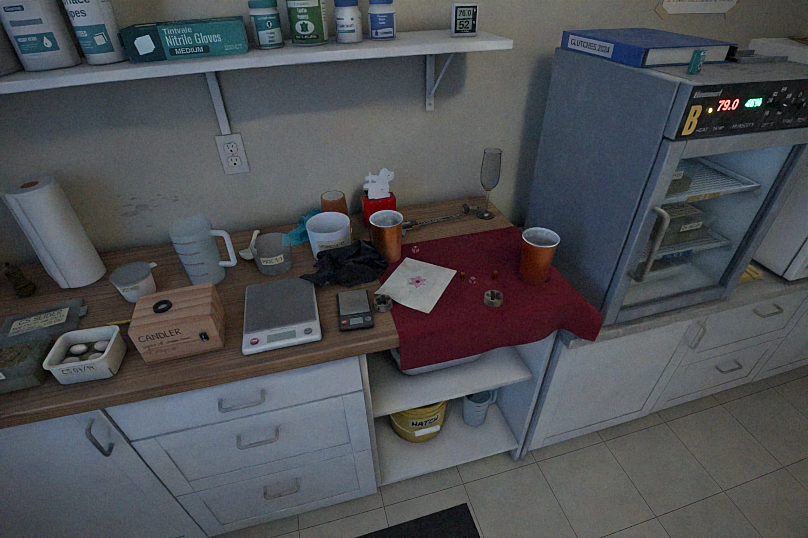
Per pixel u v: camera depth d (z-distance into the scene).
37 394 0.791
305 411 1.016
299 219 1.332
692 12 1.249
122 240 1.217
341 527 1.390
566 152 1.124
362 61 1.100
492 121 1.303
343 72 1.104
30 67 0.788
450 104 1.234
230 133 1.110
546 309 0.974
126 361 0.858
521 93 1.271
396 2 1.037
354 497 1.356
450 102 1.231
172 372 0.832
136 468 0.979
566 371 1.226
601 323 1.023
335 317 0.954
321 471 1.212
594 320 1.013
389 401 1.223
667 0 1.207
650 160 0.852
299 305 0.955
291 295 0.984
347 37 0.913
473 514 1.414
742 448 1.569
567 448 1.600
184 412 0.913
